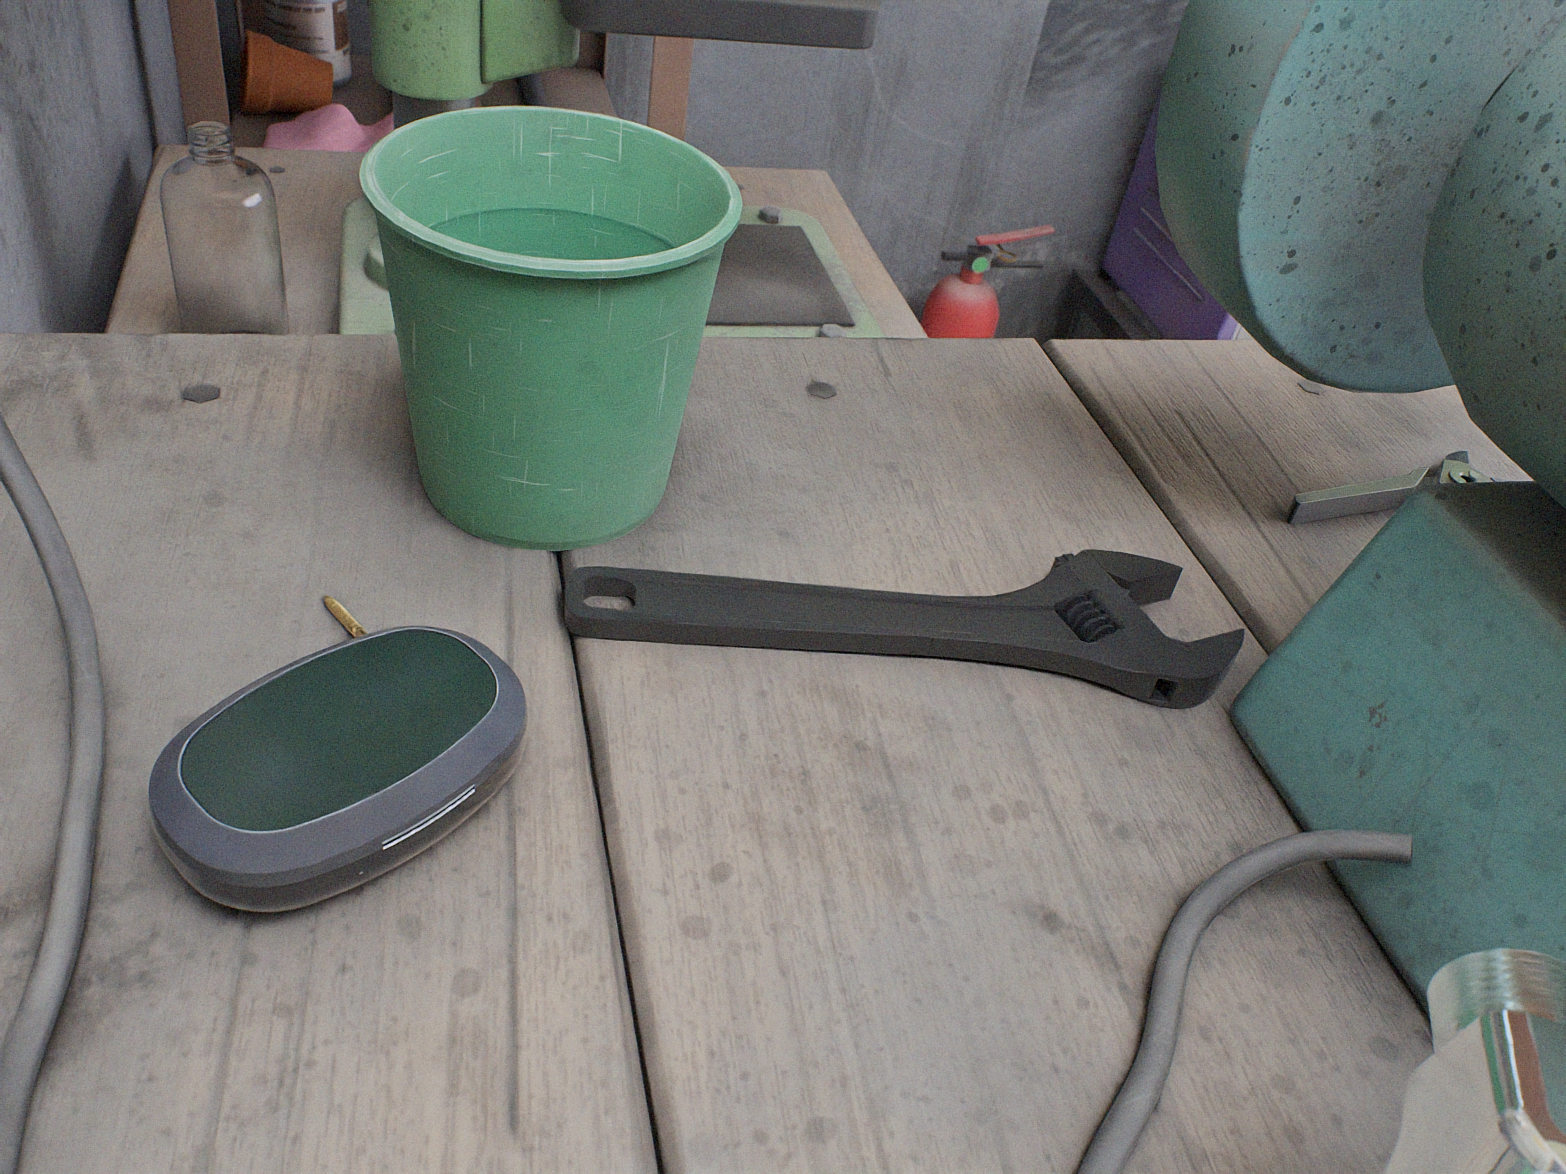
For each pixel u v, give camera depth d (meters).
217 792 0.278
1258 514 0.467
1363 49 0.326
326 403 0.439
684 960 0.293
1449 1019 0.217
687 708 0.353
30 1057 0.249
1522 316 0.281
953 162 1.837
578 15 0.657
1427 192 0.359
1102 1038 0.292
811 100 1.730
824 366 0.504
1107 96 1.825
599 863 0.311
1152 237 1.786
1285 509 0.472
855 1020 0.287
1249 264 0.361
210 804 0.275
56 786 0.305
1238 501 0.471
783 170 1.104
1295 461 0.499
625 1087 0.268
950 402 0.496
